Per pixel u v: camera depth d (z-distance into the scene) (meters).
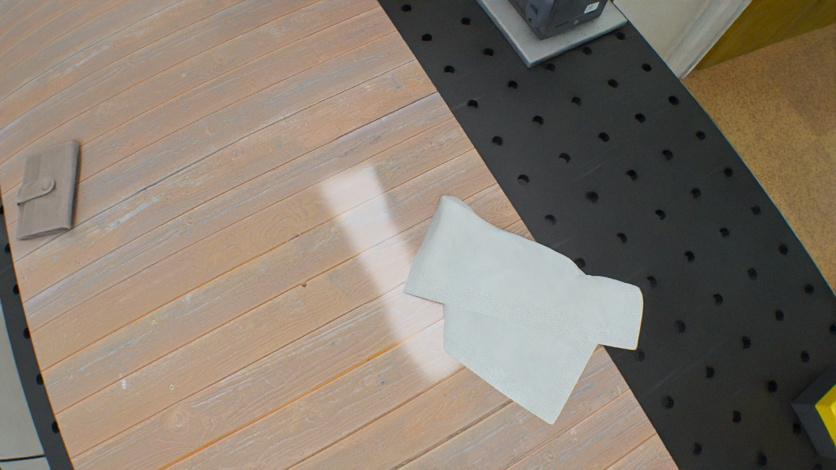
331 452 0.362
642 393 0.385
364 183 0.435
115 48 0.476
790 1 1.126
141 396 0.368
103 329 0.384
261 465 0.357
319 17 0.493
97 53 0.474
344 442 0.365
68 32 0.484
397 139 0.450
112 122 0.447
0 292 0.389
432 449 0.366
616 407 0.380
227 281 0.402
